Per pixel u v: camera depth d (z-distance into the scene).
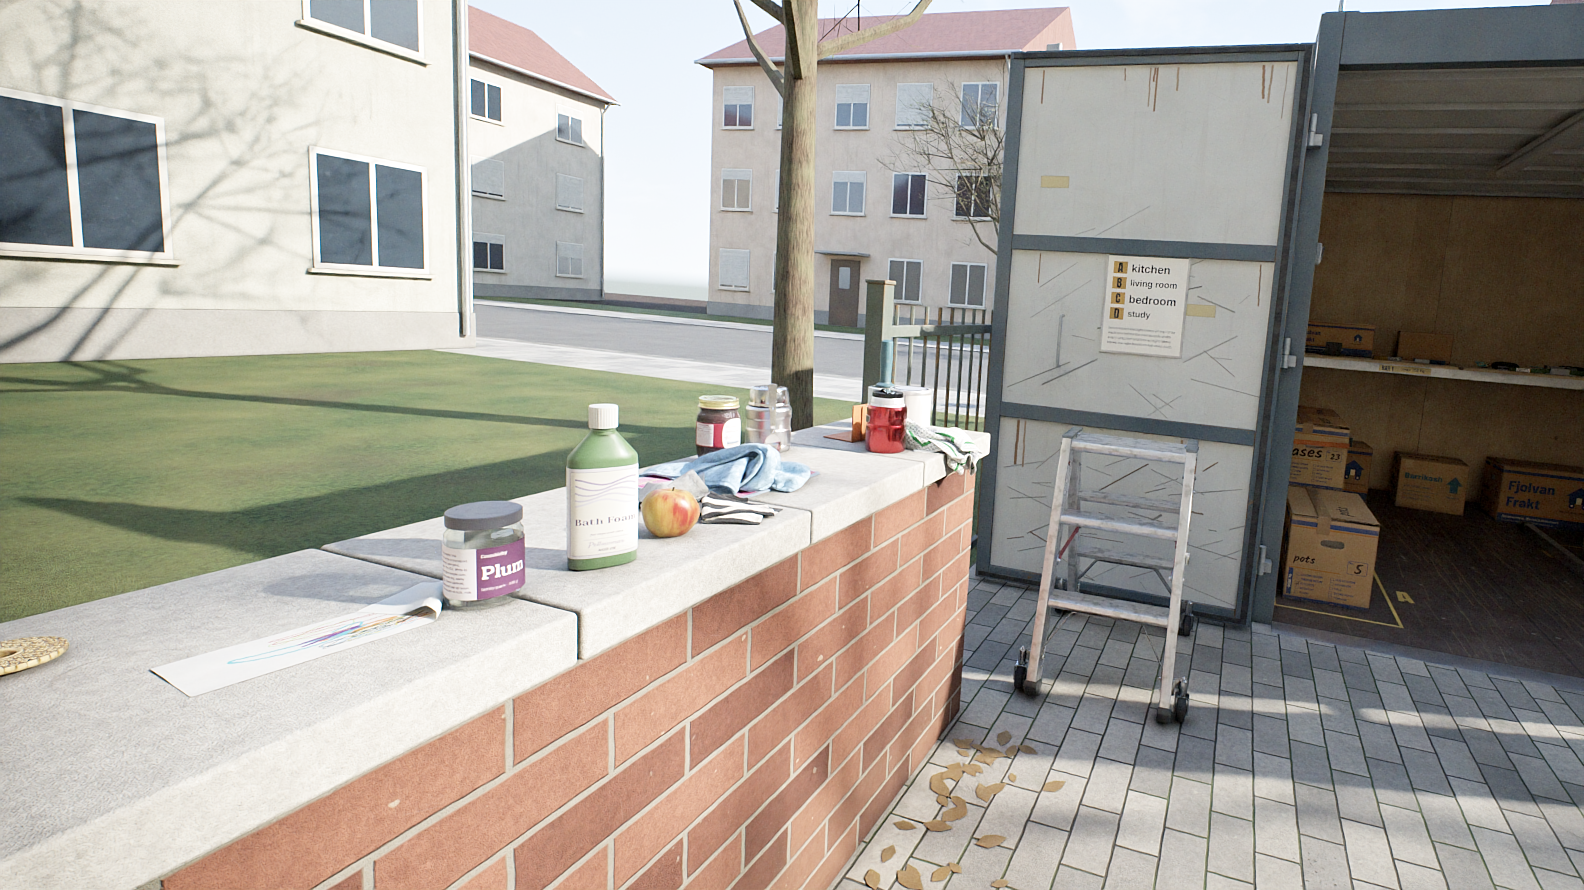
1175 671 2.403
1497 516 4.679
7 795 0.459
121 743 0.514
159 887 0.496
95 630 0.659
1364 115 3.423
